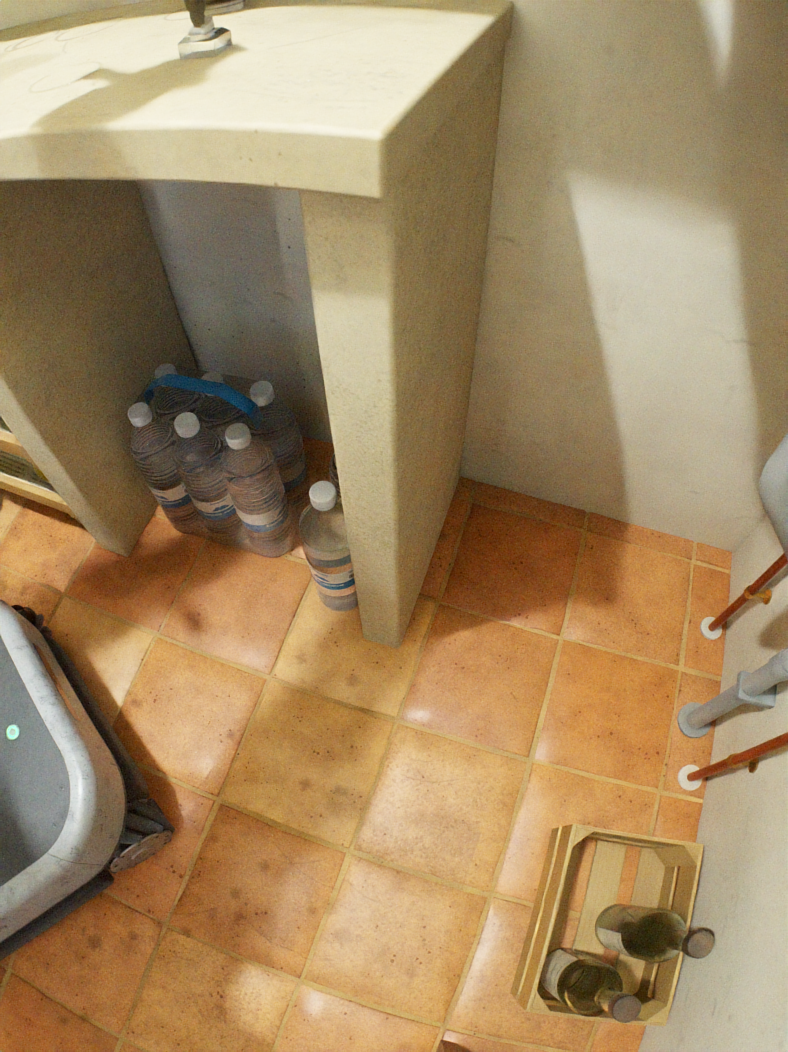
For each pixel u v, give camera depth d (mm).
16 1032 662
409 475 668
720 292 694
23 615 949
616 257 714
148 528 1168
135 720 967
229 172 335
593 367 879
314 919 802
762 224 595
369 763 933
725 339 748
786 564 800
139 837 755
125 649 1036
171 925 793
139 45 432
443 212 484
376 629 980
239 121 306
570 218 692
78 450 909
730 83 479
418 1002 732
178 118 316
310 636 1050
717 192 588
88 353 866
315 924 798
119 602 1085
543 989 727
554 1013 618
